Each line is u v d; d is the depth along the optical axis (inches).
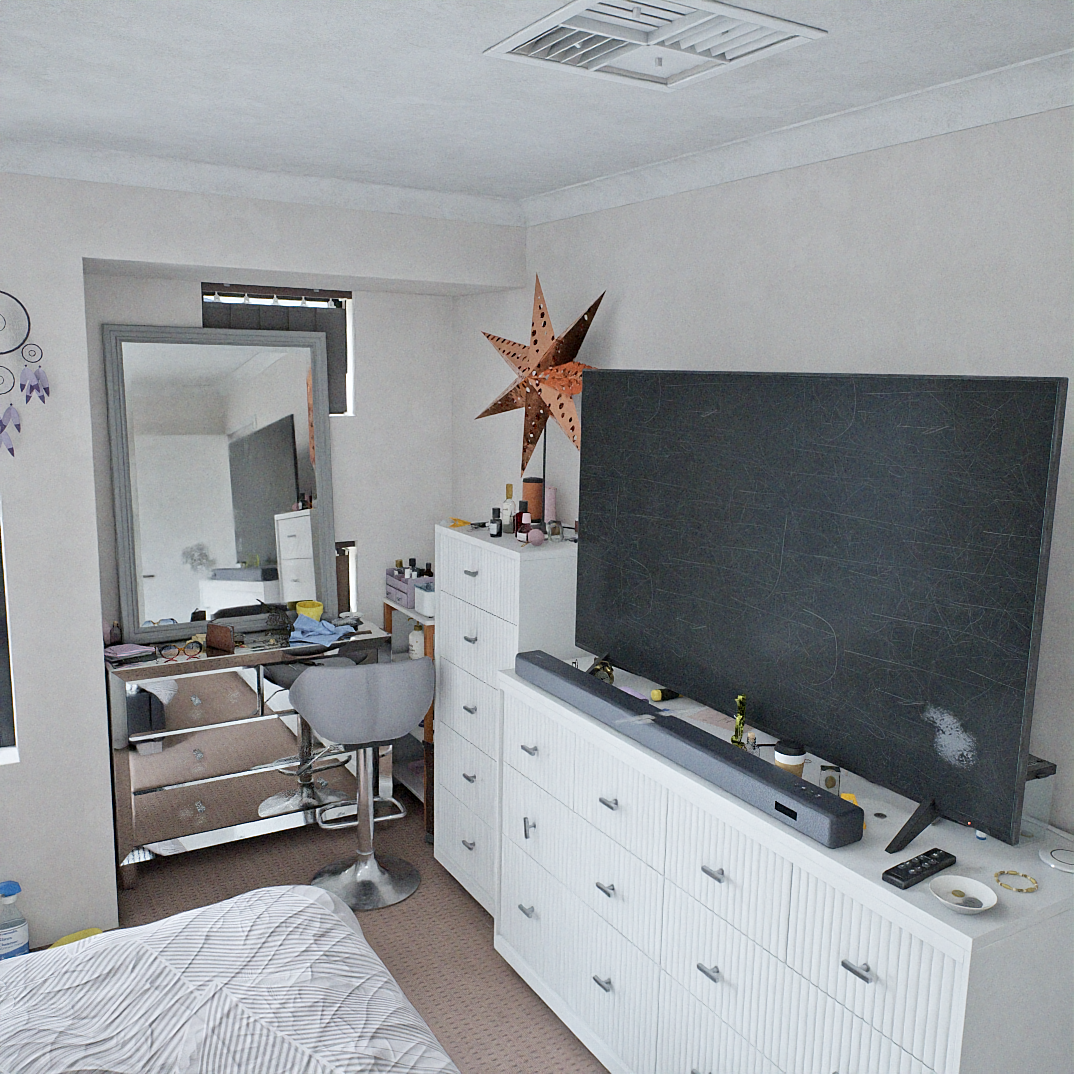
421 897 136.82
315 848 150.06
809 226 96.81
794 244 98.65
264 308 151.48
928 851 72.10
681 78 79.88
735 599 92.42
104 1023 73.06
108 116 96.08
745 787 80.25
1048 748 78.94
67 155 110.72
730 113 90.15
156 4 65.68
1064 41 69.15
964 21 65.68
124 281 139.12
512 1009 113.30
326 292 155.41
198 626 146.64
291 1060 70.03
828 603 82.53
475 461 161.95
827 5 63.35
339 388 159.82
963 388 70.21
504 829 117.73
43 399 113.29
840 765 82.62
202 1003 75.98
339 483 159.88
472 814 132.38
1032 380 65.74
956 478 71.20
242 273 130.86
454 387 166.80
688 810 86.90
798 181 97.64
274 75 81.27
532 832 111.74
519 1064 104.36
